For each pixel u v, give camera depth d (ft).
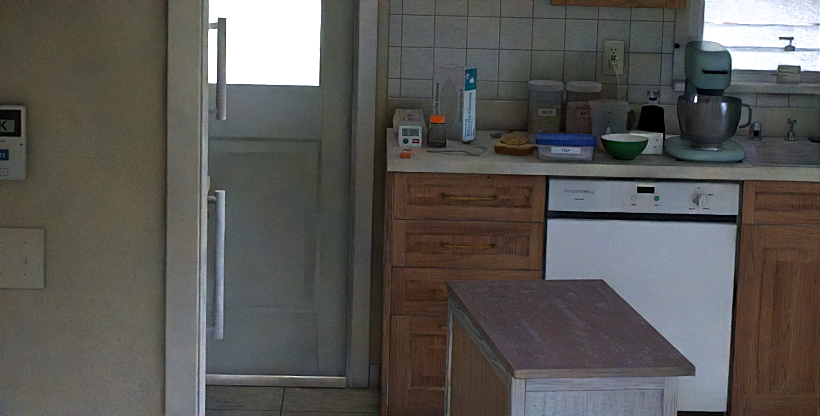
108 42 13.448
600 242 23.129
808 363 23.399
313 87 25.052
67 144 13.562
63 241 13.676
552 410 15.544
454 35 24.606
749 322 23.299
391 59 24.644
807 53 24.922
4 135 13.463
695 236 23.135
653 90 24.004
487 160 22.881
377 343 25.284
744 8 24.682
